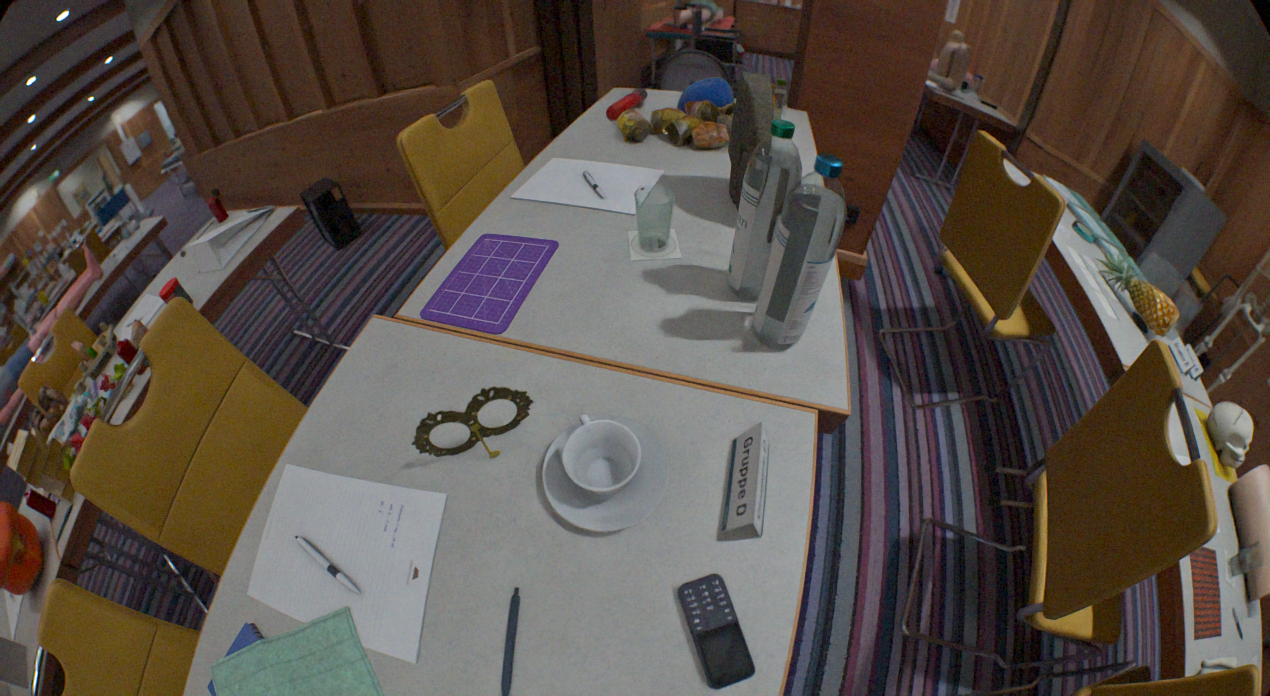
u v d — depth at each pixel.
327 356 1.559
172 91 1.543
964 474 1.161
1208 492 0.155
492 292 0.667
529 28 1.853
